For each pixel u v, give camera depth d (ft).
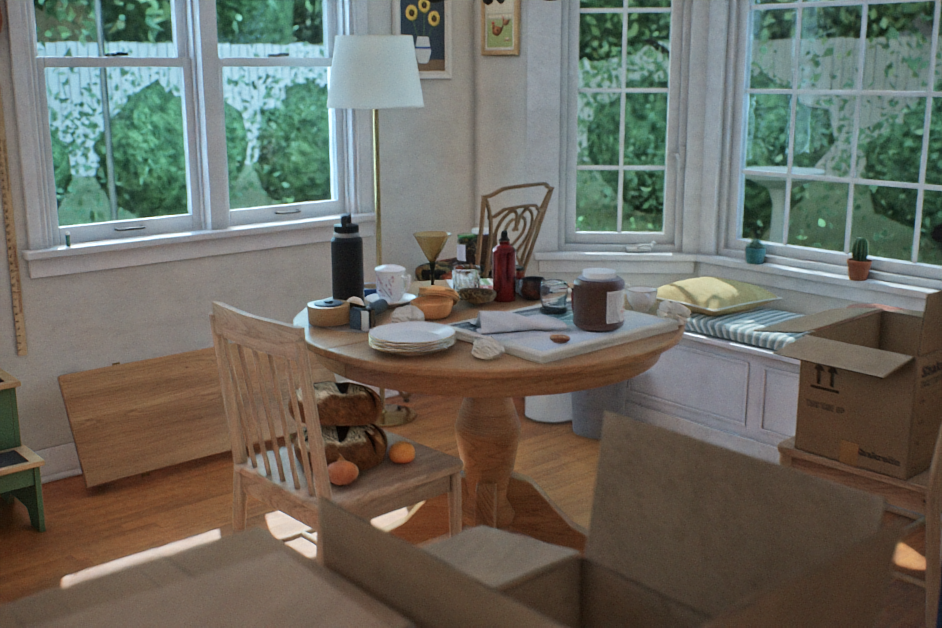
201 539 10.843
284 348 7.714
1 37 11.297
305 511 8.174
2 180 11.522
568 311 9.444
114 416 12.292
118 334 12.707
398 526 10.066
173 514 11.451
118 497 11.908
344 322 9.240
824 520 4.274
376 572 3.873
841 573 3.661
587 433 13.752
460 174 15.782
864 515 4.151
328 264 14.511
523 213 14.073
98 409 12.208
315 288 14.438
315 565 4.050
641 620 4.996
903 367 8.266
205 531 11.030
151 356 13.033
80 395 12.136
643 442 4.969
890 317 9.696
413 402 15.242
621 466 5.065
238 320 8.074
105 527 11.133
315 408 7.733
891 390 8.370
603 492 5.149
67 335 12.303
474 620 3.462
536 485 9.970
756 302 13.457
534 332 8.628
